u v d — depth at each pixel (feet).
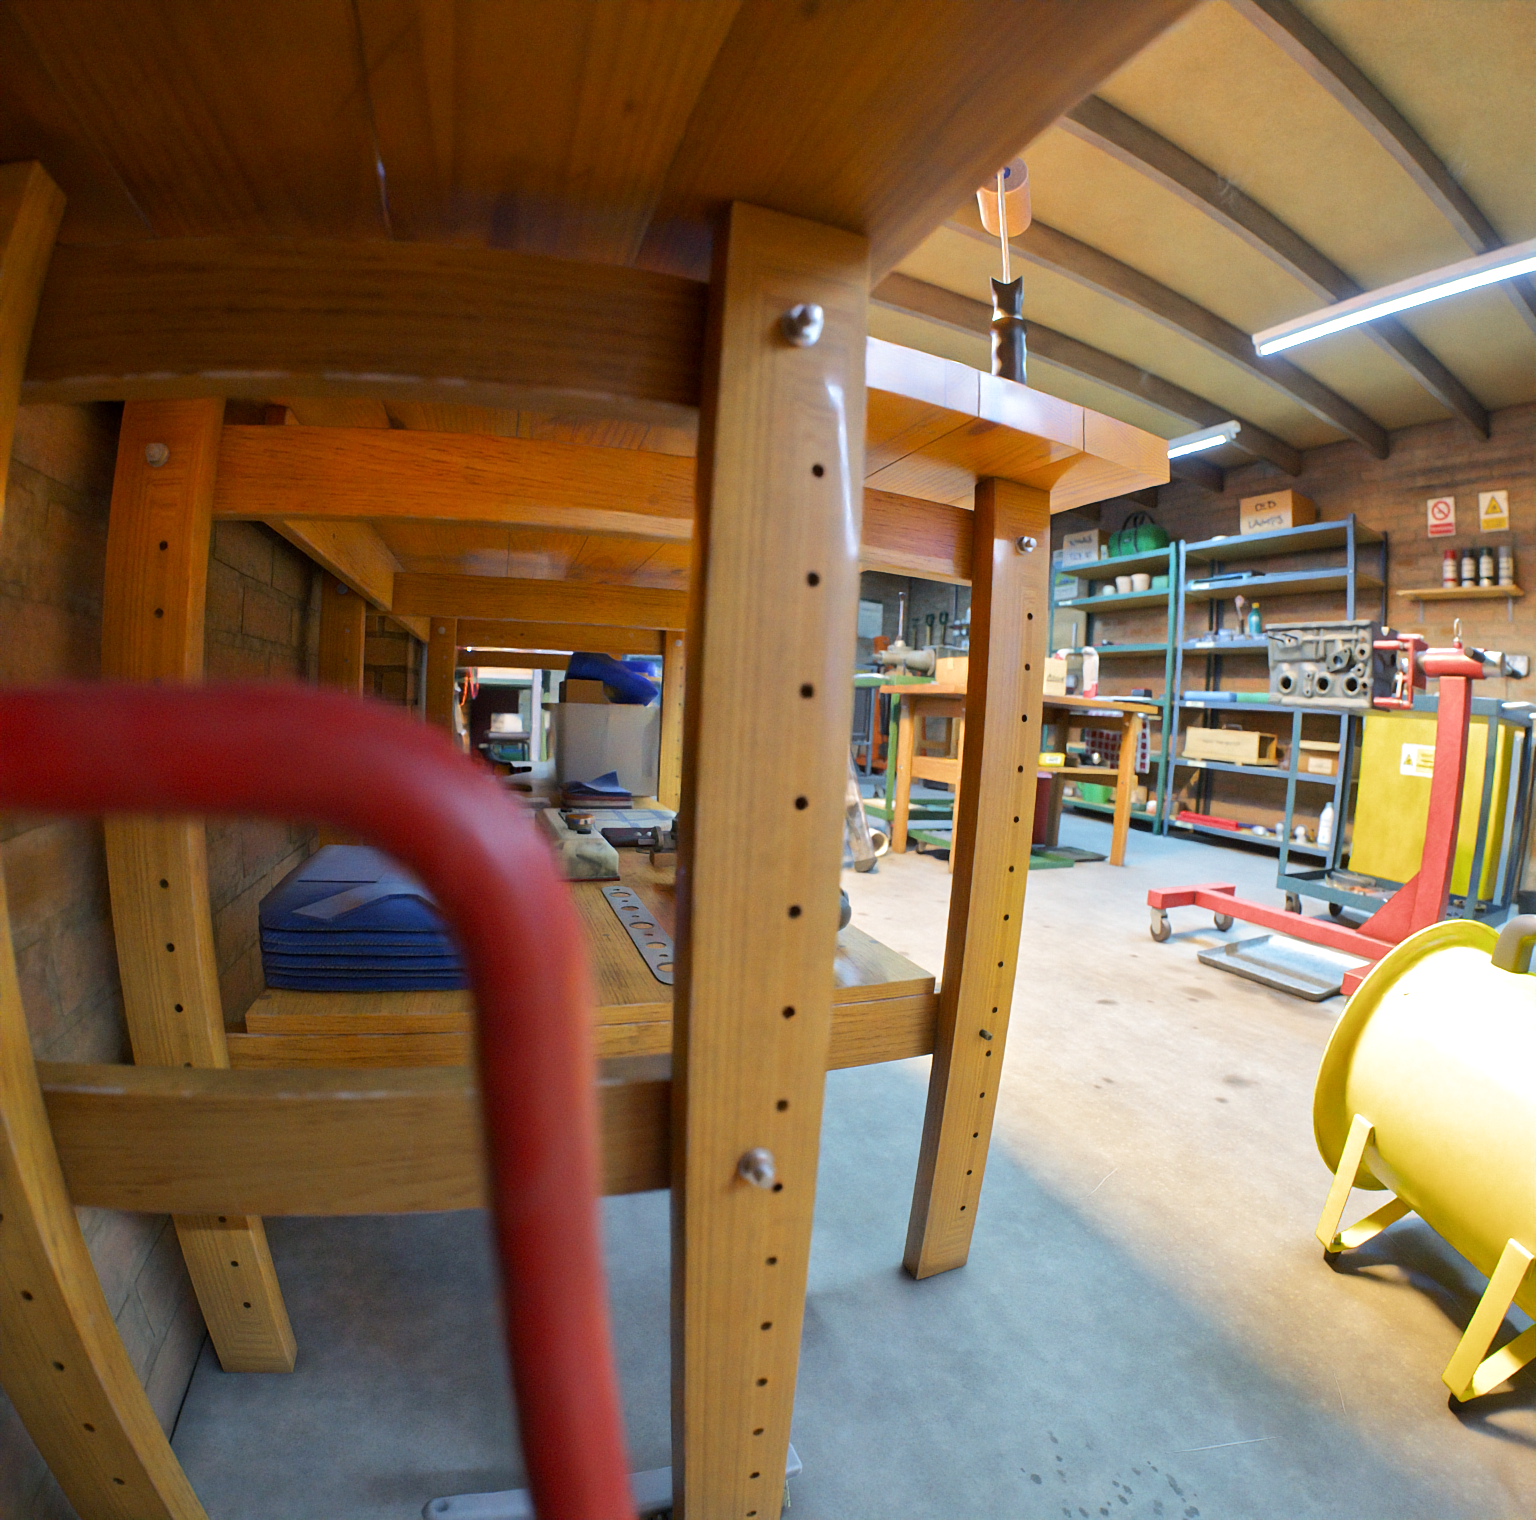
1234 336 8.350
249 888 2.691
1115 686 17.256
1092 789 16.411
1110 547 15.852
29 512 1.083
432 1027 1.818
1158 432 12.565
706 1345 1.121
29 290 0.627
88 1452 0.735
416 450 1.629
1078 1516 1.376
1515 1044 1.645
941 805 13.743
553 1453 0.347
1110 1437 1.625
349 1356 1.773
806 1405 1.824
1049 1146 3.295
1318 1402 1.580
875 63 0.618
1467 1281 1.901
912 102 0.677
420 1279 2.181
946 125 0.710
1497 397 7.739
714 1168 1.078
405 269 0.856
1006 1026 2.352
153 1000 1.452
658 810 5.523
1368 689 4.979
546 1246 0.370
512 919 0.345
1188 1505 1.343
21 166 0.530
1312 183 5.170
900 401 1.613
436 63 0.593
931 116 0.697
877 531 2.087
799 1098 1.114
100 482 1.350
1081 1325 2.109
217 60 0.502
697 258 1.063
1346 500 11.088
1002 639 2.152
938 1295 2.311
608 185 0.864
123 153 0.598
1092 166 5.892
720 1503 1.196
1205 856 12.018
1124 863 11.067
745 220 0.908
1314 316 6.757
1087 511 17.295
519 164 0.802
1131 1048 4.393
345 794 0.313
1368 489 10.621
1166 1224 2.620
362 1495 1.315
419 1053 1.813
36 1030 1.148
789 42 0.595
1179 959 6.240
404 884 2.259
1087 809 18.214
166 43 0.451
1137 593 14.776
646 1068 1.174
